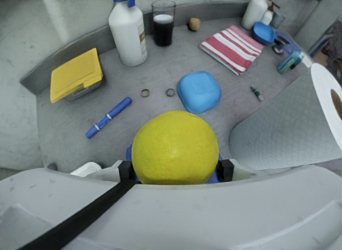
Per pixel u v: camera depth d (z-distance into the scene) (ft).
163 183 0.266
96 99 1.047
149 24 1.242
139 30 0.871
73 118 0.973
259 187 0.169
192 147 0.270
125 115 1.013
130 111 1.027
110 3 0.848
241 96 1.144
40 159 2.002
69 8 0.658
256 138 0.644
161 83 1.133
